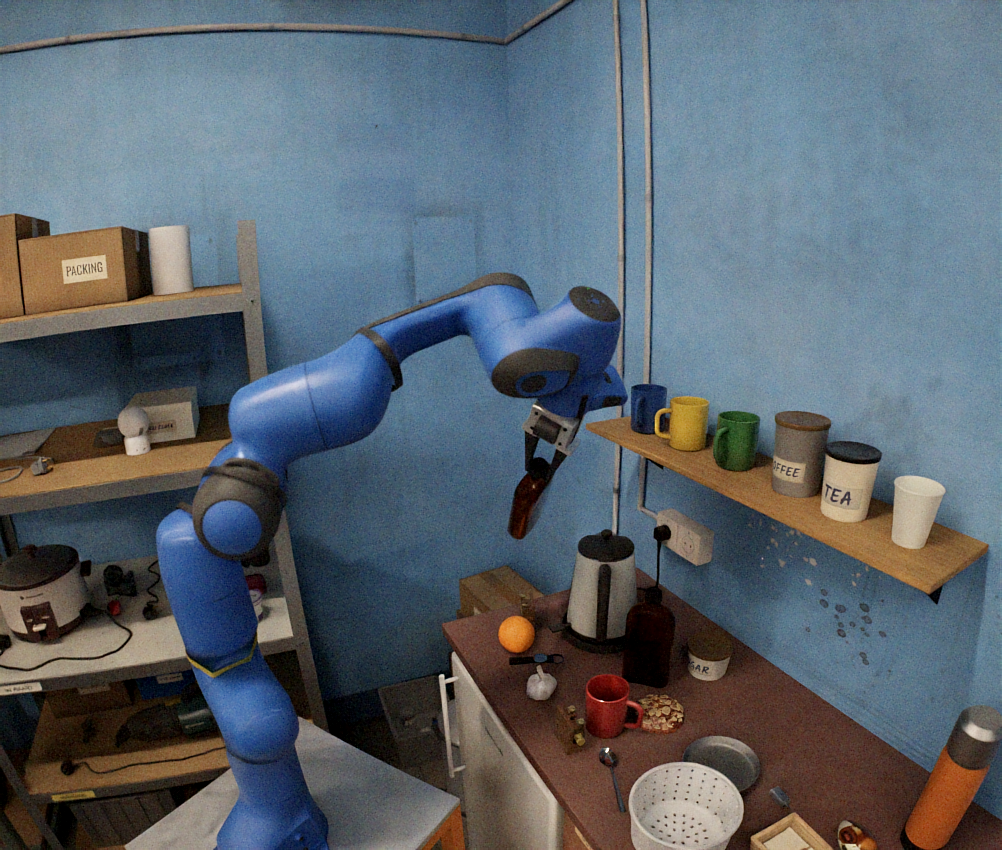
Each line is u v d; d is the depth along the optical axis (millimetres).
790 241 989
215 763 1348
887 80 744
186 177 1515
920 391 802
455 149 1832
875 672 909
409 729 2132
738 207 1087
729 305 1155
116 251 1104
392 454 1989
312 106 1614
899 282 807
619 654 1217
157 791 1365
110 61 1328
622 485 1594
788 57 899
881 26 723
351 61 1624
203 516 619
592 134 1479
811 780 832
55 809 1396
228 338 1679
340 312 1807
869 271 854
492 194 1921
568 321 726
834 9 788
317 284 1756
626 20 1265
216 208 1575
